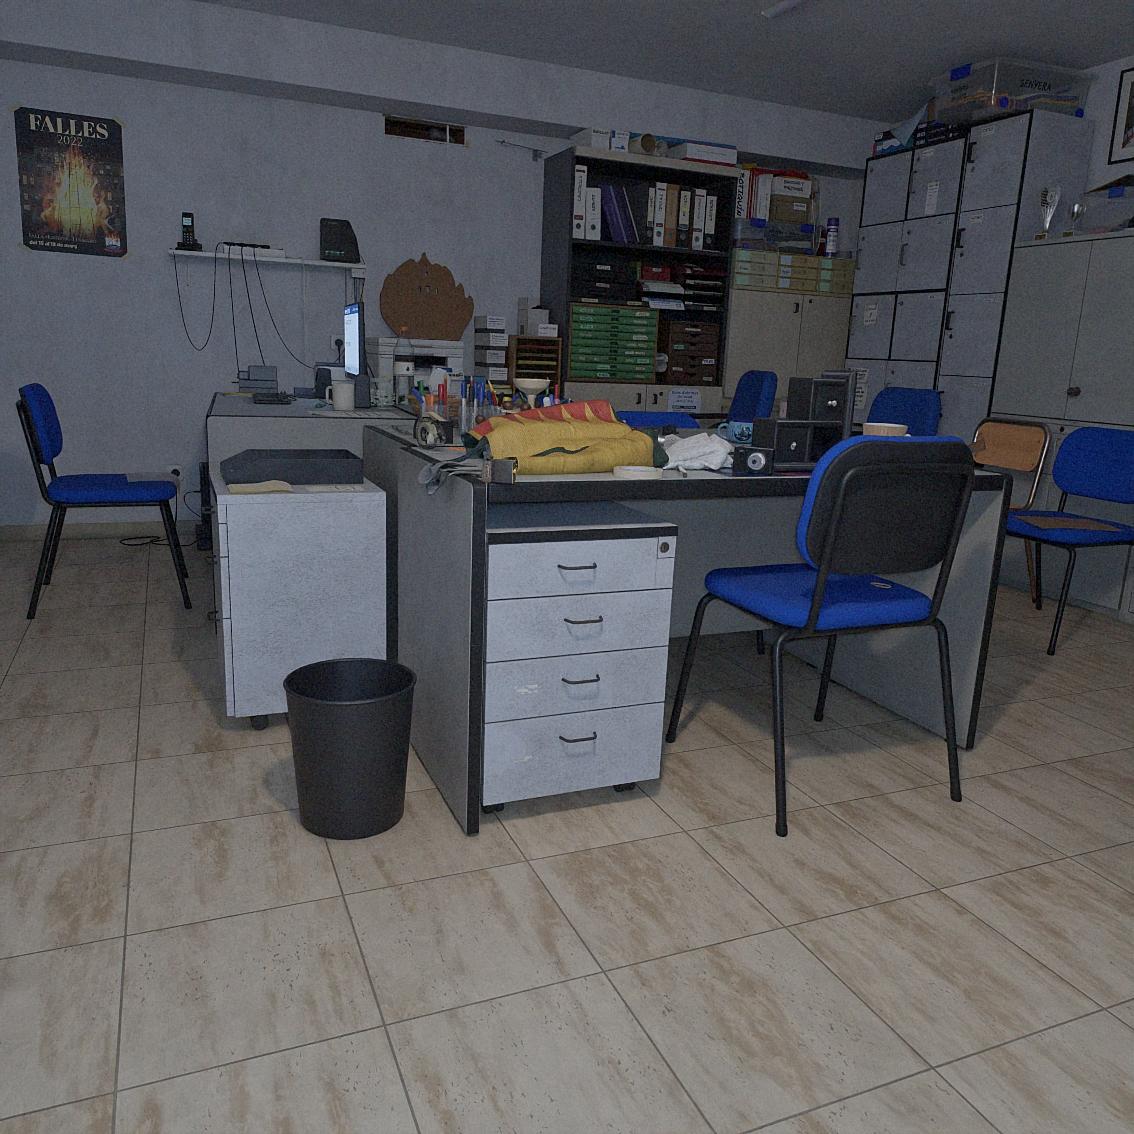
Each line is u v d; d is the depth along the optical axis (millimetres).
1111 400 3834
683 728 2541
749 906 1728
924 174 4718
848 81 4672
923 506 1978
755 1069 1332
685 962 1560
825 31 3981
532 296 5139
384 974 1497
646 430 2069
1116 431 3576
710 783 2220
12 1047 1310
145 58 3925
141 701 2558
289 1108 1228
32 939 1543
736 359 5271
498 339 4805
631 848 1912
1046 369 4109
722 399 5337
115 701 2550
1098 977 1569
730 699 2773
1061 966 1594
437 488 1868
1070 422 3998
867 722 2642
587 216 4769
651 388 5100
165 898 1672
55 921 1593
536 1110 1243
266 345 4654
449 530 1917
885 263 4996
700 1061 1342
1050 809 2166
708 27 3997
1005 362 4308
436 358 4774
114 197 4255
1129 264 3733
